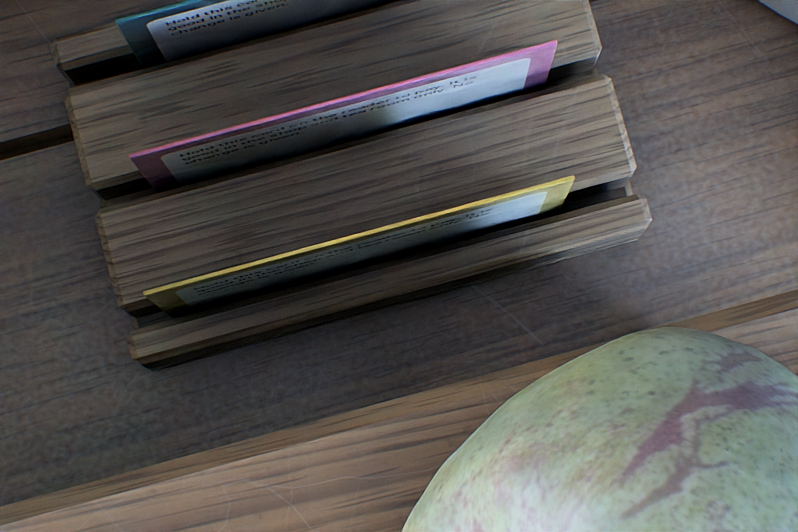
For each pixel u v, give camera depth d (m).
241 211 0.468
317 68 0.471
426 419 0.344
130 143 0.469
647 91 0.495
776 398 0.291
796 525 0.277
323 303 0.465
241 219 0.467
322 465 0.343
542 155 0.469
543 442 0.285
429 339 0.489
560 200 0.459
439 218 0.435
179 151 0.439
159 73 0.471
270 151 0.466
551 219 0.468
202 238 0.467
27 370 0.488
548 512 0.279
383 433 0.343
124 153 0.469
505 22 0.472
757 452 0.281
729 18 0.497
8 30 0.496
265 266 0.435
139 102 0.470
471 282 0.485
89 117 0.470
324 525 0.342
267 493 0.342
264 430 0.486
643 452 0.279
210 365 0.488
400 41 0.472
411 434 0.343
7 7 0.497
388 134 0.470
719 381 0.290
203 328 0.465
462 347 0.488
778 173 0.493
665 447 0.279
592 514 0.275
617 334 0.489
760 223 0.491
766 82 0.495
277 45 0.472
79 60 0.472
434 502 0.295
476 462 0.292
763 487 0.277
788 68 0.496
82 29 0.497
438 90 0.449
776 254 0.491
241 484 0.343
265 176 0.468
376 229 0.431
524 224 0.469
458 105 0.472
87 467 0.485
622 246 0.491
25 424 0.486
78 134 0.470
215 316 0.465
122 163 0.469
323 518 0.342
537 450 0.285
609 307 0.489
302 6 0.463
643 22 0.497
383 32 0.472
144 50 0.463
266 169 0.469
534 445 0.286
